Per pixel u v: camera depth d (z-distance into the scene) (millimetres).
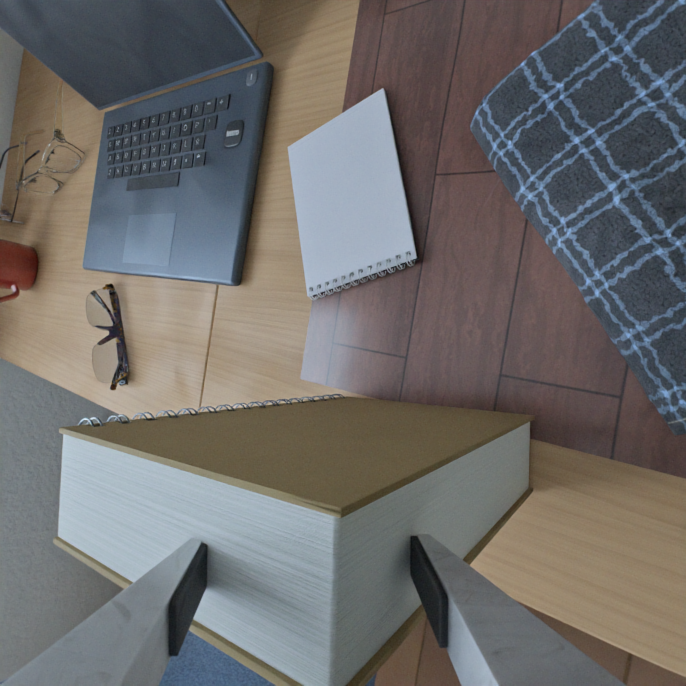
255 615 115
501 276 295
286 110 422
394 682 1103
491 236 301
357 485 117
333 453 154
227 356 446
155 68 479
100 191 593
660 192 219
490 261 300
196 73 465
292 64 421
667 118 222
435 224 325
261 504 116
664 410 230
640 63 230
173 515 137
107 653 82
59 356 663
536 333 280
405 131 344
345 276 359
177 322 498
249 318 432
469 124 315
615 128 235
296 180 399
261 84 423
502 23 306
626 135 232
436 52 333
